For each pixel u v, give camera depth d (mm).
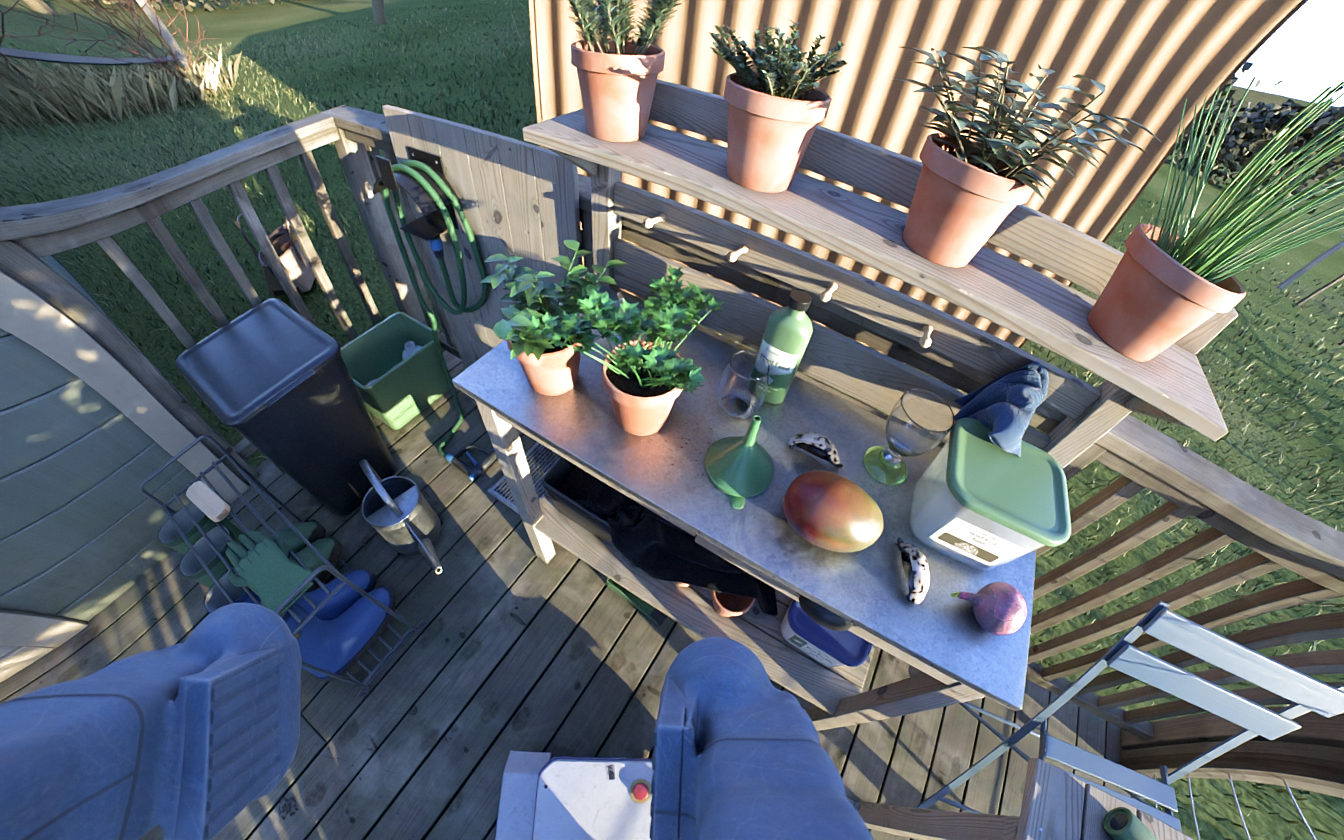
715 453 705
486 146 918
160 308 980
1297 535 571
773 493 700
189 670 84
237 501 1382
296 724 107
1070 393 626
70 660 989
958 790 1125
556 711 1165
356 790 965
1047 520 548
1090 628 1011
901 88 1424
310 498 1437
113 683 71
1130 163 1398
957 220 446
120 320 1893
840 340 789
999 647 581
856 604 603
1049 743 797
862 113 1512
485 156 939
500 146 899
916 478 753
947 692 642
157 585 1161
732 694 104
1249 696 844
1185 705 980
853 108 1518
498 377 781
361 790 967
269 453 1054
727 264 845
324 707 1068
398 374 1525
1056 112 1355
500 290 1255
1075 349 437
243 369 1019
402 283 1679
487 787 1027
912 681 745
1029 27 1191
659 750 87
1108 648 1030
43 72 3434
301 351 1080
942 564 655
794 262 735
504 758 1075
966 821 691
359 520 1418
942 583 635
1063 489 582
